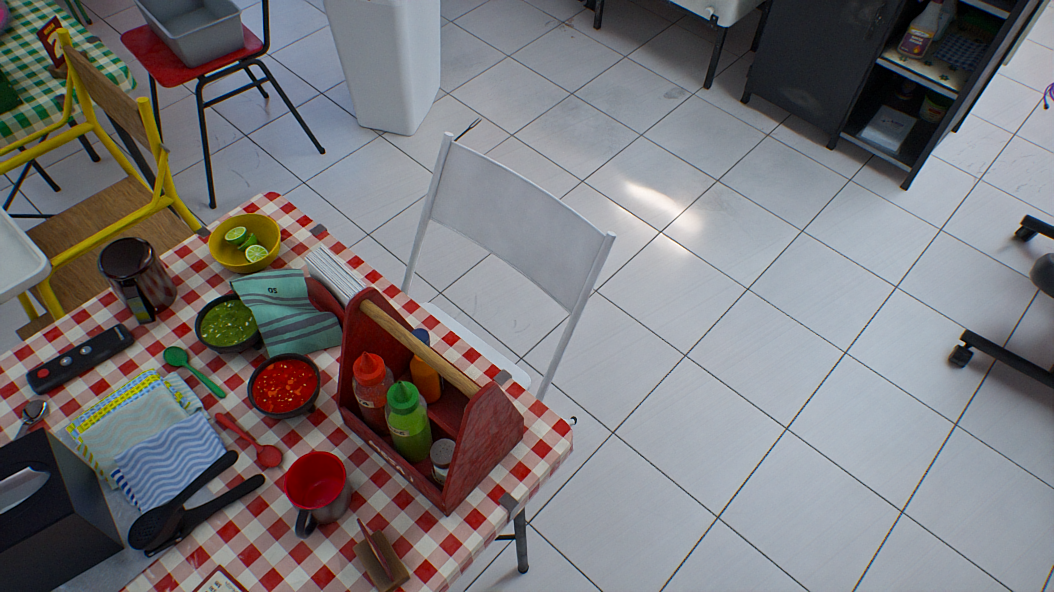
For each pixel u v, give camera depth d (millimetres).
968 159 2654
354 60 2378
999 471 1919
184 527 1010
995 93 2895
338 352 1205
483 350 1559
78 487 951
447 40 2978
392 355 1112
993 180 2592
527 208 1384
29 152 1449
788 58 2532
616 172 2548
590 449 1916
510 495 1067
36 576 925
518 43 2984
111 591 968
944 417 2013
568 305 1380
